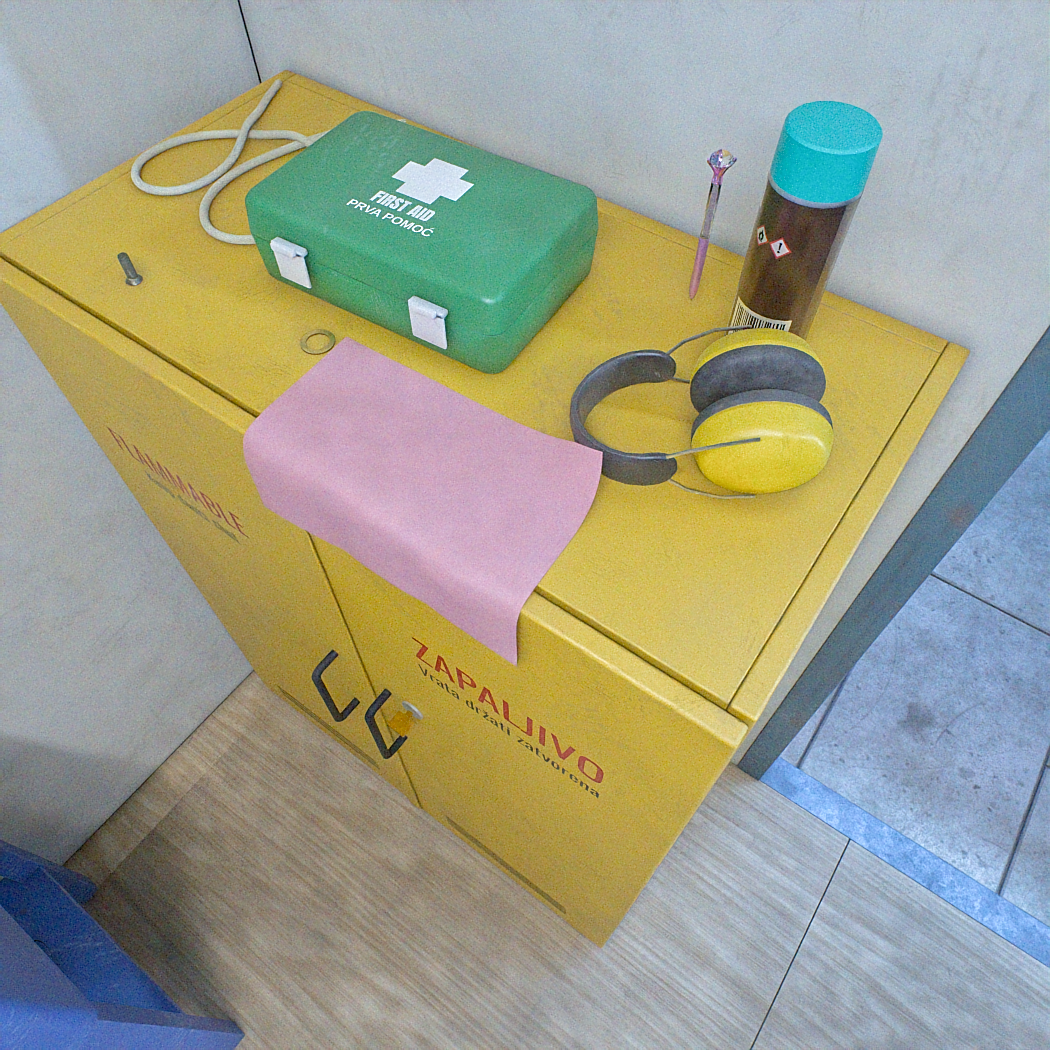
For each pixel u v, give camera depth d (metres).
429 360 0.687
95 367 0.774
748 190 0.718
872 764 1.592
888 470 0.617
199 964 1.402
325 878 1.479
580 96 0.755
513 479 0.614
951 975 1.384
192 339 0.704
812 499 0.602
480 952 1.409
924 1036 1.335
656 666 0.537
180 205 0.815
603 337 0.702
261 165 0.854
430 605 0.645
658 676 0.527
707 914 1.441
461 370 0.680
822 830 1.521
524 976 1.388
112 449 0.979
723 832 1.520
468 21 0.773
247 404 0.661
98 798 1.484
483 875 1.480
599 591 0.558
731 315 0.663
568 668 0.575
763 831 1.521
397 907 1.451
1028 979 1.380
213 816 1.543
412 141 0.725
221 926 1.435
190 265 0.761
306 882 1.476
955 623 1.766
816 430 0.545
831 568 0.568
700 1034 1.339
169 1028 1.057
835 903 1.450
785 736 1.378
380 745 1.044
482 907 1.450
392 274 0.641
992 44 0.538
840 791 1.563
